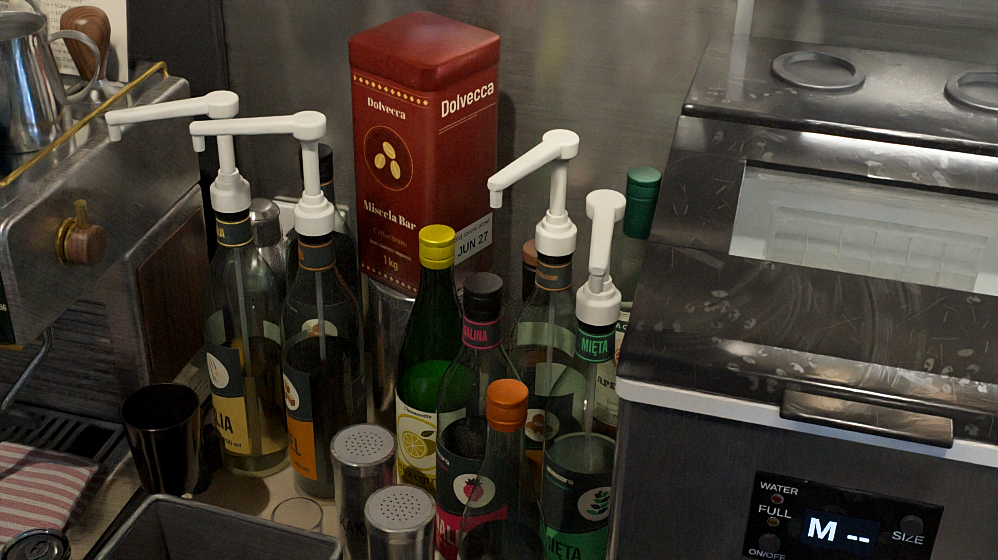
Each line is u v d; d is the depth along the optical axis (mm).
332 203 1197
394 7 1199
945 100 945
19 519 1070
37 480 1102
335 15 1220
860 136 899
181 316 1222
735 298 819
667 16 1133
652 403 799
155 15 1259
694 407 792
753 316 810
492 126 1146
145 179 1119
